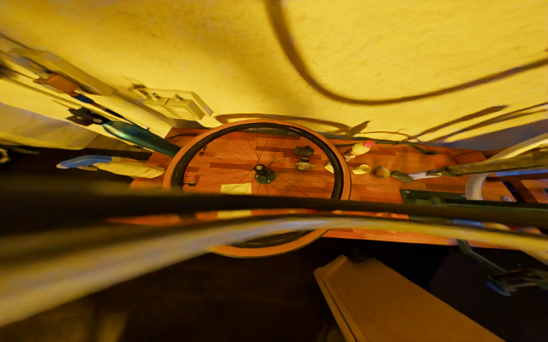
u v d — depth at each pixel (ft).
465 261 3.609
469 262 3.602
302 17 0.641
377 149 2.114
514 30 0.618
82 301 2.932
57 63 1.014
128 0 0.633
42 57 0.951
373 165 1.962
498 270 1.175
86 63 1.061
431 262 3.565
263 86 1.178
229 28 0.720
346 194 1.172
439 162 2.040
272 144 2.074
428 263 3.551
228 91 1.285
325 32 0.703
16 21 0.770
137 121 2.243
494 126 1.636
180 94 1.295
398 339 1.614
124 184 4.250
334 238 3.748
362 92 1.167
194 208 0.233
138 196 0.182
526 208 0.976
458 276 3.439
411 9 0.591
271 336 2.797
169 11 0.666
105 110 1.397
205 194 0.270
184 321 2.850
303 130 1.570
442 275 3.436
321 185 1.772
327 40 0.744
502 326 3.019
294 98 1.349
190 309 2.942
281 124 1.603
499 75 0.895
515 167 0.965
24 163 4.457
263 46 0.800
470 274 3.471
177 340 2.716
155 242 0.191
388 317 1.859
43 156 4.612
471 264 3.581
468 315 3.085
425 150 1.991
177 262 3.336
